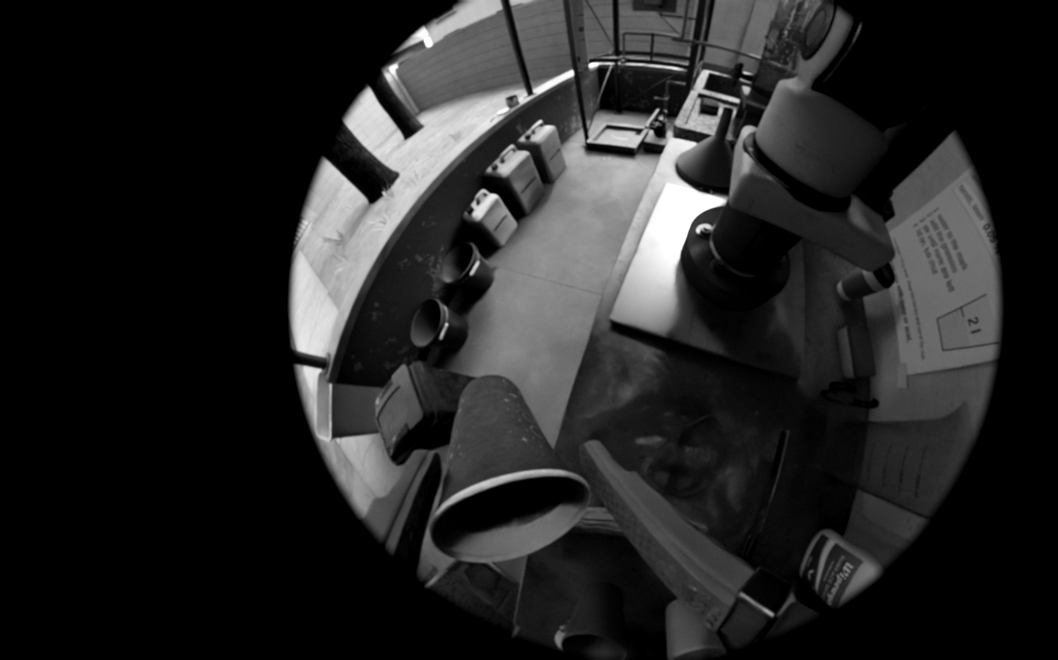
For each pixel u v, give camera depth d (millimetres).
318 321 868
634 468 224
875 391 253
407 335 788
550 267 1189
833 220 126
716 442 238
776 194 131
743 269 245
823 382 268
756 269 239
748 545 177
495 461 62
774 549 174
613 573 163
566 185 1453
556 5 1475
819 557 138
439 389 572
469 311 1065
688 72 940
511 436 81
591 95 1722
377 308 590
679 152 446
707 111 560
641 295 289
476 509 68
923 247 192
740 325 281
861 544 130
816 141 93
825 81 64
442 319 789
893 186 115
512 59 2392
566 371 989
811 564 140
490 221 1039
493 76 2700
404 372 469
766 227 176
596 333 283
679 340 270
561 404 931
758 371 273
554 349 1024
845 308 318
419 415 430
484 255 1206
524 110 1074
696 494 213
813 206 125
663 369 270
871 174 124
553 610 123
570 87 1370
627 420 245
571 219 1325
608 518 177
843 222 124
